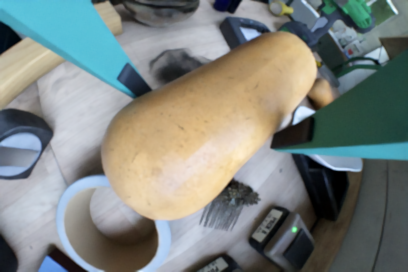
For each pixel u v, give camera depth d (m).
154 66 0.156
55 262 0.055
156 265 0.071
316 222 0.191
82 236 0.071
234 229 0.144
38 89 0.099
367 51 0.859
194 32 0.191
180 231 0.125
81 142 0.112
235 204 0.148
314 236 0.174
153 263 0.071
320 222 0.191
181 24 0.187
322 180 0.158
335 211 0.153
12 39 0.451
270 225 0.140
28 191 0.074
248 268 0.135
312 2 1.073
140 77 0.058
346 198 0.185
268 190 0.171
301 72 0.051
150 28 0.167
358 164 0.121
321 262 0.117
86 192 0.086
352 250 0.100
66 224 0.059
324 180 0.155
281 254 0.107
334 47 0.959
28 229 0.061
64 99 0.112
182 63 0.170
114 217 0.108
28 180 0.077
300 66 0.050
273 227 0.135
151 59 0.157
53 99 0.106
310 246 0.117
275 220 0.141
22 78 0.076
